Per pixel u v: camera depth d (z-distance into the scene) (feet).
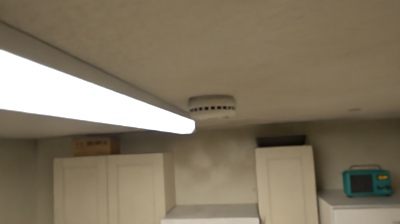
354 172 6.203
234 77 1.876
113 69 1.539
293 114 4.873
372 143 7.385
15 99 1.019
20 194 7.958
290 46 1.309
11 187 7.673
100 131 6.783
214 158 7.915
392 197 6.018
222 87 2.193
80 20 0.939
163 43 1.188
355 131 7.461
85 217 7.230
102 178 7.210
